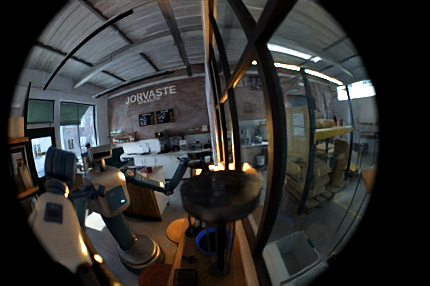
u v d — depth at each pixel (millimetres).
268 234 264
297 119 1406
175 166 3615
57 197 85
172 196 2774
